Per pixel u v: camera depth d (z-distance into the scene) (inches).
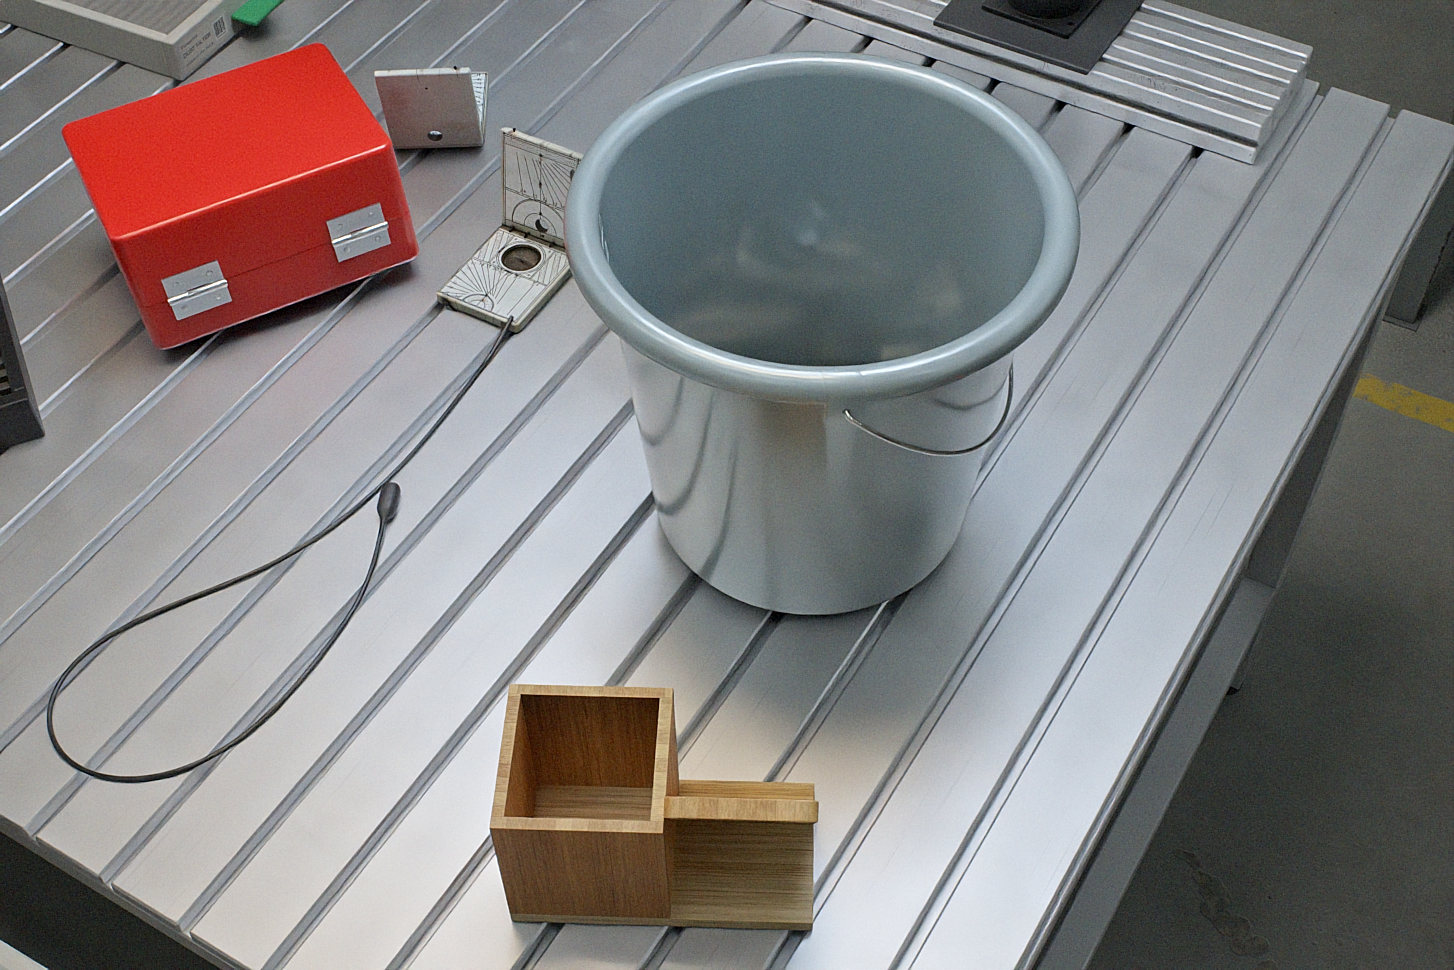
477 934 39.80
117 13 60.70
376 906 40.28
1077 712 43.29
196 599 45.95
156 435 49.65
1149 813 67.47
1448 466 89.44
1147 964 72.61
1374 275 52.95
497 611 45.54
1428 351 94.61
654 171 42.73
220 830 41.60
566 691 38.76
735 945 39.52
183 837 41.49
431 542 47.03
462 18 62.02
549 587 46.00
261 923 40.06
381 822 41.68
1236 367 50.63
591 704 38.95
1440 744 79.06
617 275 42.09
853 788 42.03
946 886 40.87
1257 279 52.93
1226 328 51.63
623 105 58.75
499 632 45.11
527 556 46.67
